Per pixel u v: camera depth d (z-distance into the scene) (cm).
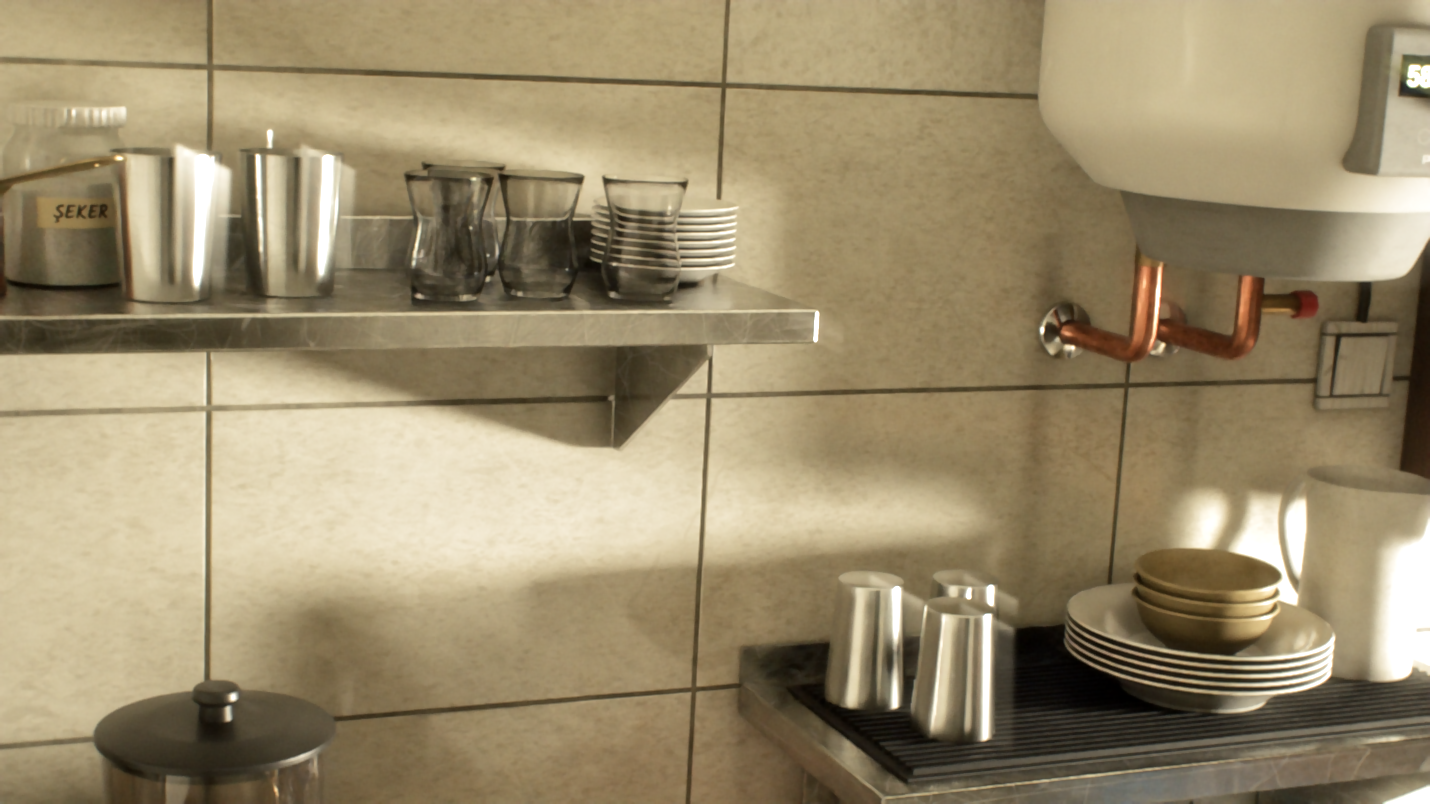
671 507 169.5
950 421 177.8
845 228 170.6
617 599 169.2
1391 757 167.8
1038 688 174.1
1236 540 191.6
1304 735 167.2
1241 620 168.9
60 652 153.0
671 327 142.5
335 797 163.2
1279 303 172.4
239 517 156.2
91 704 154.6
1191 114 144.0
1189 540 189.6
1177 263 156.2
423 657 163.8
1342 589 179.6
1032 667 180.1
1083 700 172.0
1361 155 140.3
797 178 168.1
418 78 155.1
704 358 147.6
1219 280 185.5
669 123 163.1
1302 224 149.1
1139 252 167.4
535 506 165.0
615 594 169.0
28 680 152.5
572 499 166.1
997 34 172.5
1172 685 166.4
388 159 155.3
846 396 173.5
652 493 168.6
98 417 150.9
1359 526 178.0
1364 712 172.2
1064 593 185.5
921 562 179.3
